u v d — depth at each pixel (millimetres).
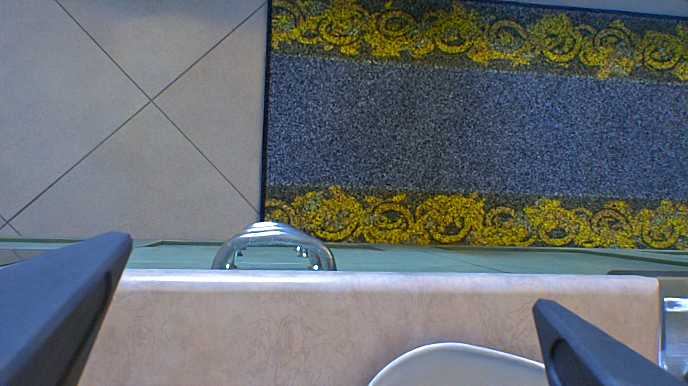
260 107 1219
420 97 1273
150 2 1190
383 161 1254
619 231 1339
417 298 336
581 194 1329
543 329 95
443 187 1274
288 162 1215
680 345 404
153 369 310
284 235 424
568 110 1331
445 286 340
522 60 1316
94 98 1165
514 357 327
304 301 325
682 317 405
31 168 1140
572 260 922
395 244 1125
